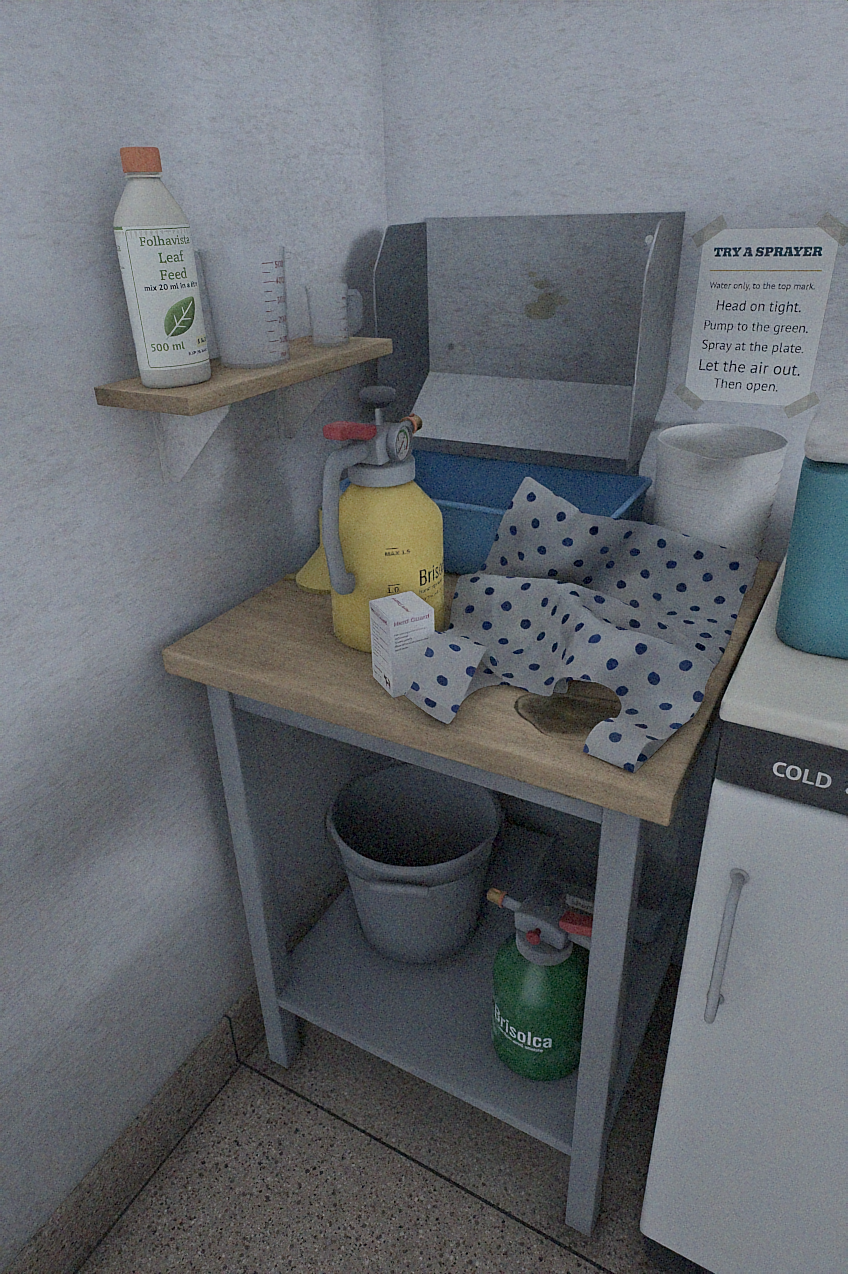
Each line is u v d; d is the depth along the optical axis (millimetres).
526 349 1176
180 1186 1141
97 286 805
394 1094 1245
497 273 1151
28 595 809
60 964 948
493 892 1069
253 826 1067
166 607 975
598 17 973
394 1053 1128
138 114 807
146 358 793
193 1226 1096
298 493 1152
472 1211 1101
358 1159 1164
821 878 665
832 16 873
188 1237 1085
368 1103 1234
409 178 1161
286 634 970
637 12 953
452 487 1266
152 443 905
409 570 874
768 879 689
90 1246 1080
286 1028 1255
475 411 1201
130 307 776
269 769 1230
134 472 891
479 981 1226
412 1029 1160
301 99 998
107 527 875
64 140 746
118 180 802
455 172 1127
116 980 1035
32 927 900
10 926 874
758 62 918
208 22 857
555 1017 1026
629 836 763
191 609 1013
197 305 800
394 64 1107
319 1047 1317
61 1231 1028
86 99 757
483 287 1169
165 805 1046
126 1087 1096
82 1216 1056
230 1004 1271
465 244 1156
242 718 999
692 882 1342
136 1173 1135
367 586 879
